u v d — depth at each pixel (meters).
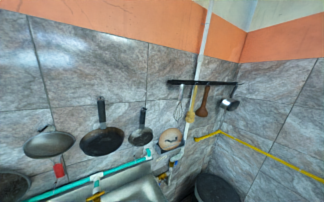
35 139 0.369
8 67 0.291
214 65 0.722
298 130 0.626
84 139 0.430
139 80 0.490
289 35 0.627
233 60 0.830
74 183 0.458
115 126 0.502
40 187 0.424
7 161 0.351
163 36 0.489
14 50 0.287
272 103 0.712
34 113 0.347
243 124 0.868
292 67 0.627
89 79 0.392
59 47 0.328
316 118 0.570
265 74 0.730
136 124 0.558
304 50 0.586
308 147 0.600
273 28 0.681
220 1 0.651
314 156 0.585
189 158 0.955
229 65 0.810
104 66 0.403
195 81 0.600
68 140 0.395
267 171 0.761
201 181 0.919
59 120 0.386
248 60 0.806
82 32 0.343
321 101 0.553
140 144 0.561
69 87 0.371
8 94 0.306
